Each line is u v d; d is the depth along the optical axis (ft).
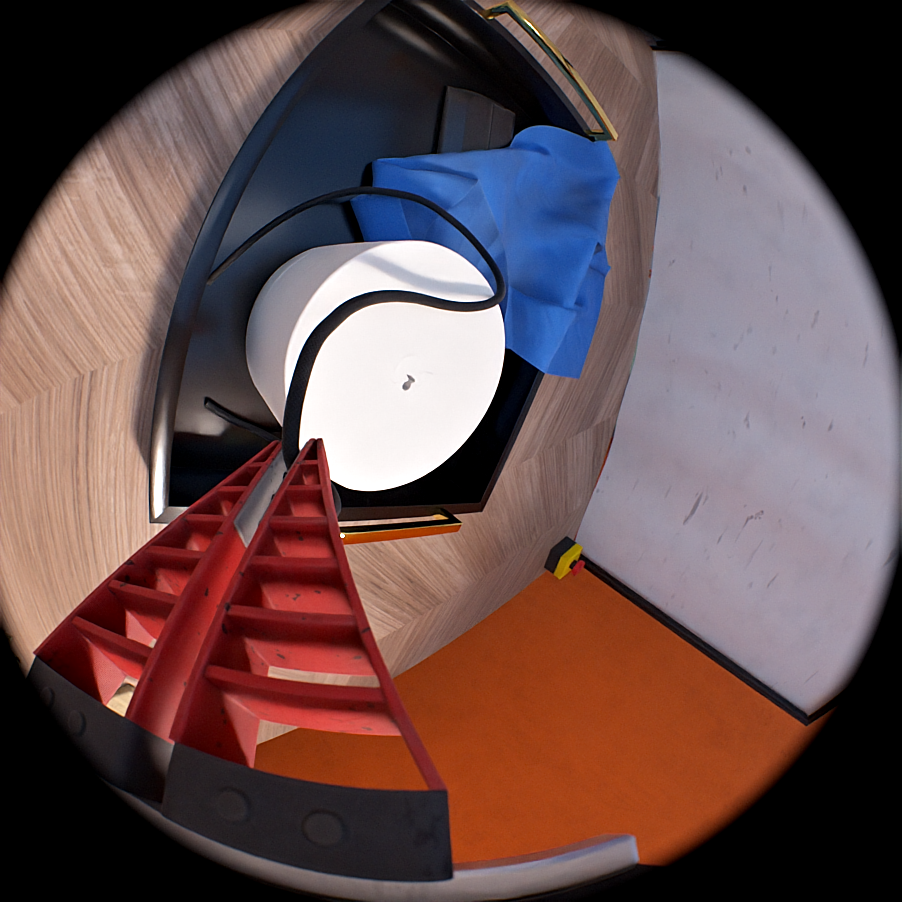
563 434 1.788
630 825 1.224
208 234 0.375
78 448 0.459
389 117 0.538
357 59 0.395
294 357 0.426
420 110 0.563
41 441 0.380
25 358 0.296
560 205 0.942
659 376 1.954
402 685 2.500
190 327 0.429
